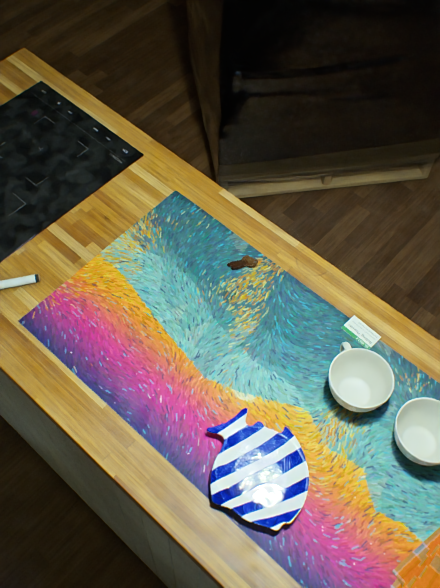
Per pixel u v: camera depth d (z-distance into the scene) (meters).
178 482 1.158
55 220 1.460
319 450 1.195
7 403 1.761
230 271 1.402
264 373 1.274
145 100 3.010
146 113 2.965
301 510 1.137
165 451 1.187
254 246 1.440
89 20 3.314
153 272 1.395
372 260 2.557
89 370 1.269
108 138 1.597
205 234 1.453
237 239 1.448
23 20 3.301
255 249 1.435
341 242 2.601
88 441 1.194
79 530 1.989
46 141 1.589
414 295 2.475
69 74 3.093
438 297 2.473
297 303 1.363
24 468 2.086
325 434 1.212
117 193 1.511
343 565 1.090
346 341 1.318
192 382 1.261
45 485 2.059
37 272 1.389
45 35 3.242
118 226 1.460
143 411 1.227
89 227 1.457
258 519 1.108
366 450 1.197
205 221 1.473
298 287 1.384
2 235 1.434
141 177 1.540
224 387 1.257
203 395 1.247
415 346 1.316
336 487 1.160
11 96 1.676
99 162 1.556
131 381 1.259
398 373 1.282
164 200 1.503
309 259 1.425
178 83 3.078
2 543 1.964
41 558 1.944
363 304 1.366
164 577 1.789
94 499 1.769
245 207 1.499
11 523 1.995
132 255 1.418
